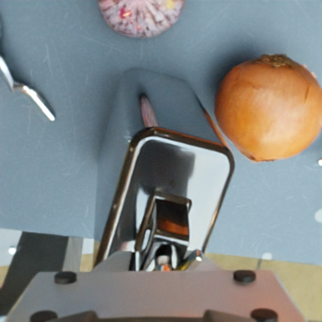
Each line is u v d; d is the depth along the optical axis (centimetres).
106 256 25.6
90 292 13.3
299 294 166.4
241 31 38.8
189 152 24.1
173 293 13.1
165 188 24.6
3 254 152.2
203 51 39.1
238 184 42.9
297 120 33.6
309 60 39.9
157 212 23.5
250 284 13.7
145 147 23.9
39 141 40.4
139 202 24.8
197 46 38.9
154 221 23.2
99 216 29.3
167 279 14.2
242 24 38.6
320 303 168.2
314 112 34.1
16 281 87.3
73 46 38.2
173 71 39.4
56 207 42.4
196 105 31.6
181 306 12.3
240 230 44.4
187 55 39.1
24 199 41.9
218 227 44.1
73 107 39.7
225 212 43.7
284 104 33.3
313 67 40.1
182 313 10.3
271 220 44.3
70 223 42.9
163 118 25.9
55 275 14.0
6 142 40.2
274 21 38.8
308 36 39.3
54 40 38.0
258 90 33.7
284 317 11.7
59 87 39.2
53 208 42.4
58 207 42.4
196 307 12.3
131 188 24.5
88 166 41.4
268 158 36.4
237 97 34.3
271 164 42.6
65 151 40.9
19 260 93.9
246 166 42.5
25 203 42.0
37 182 41.5
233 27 38.7
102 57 38.7
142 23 34.1
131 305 12.4
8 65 38.3
